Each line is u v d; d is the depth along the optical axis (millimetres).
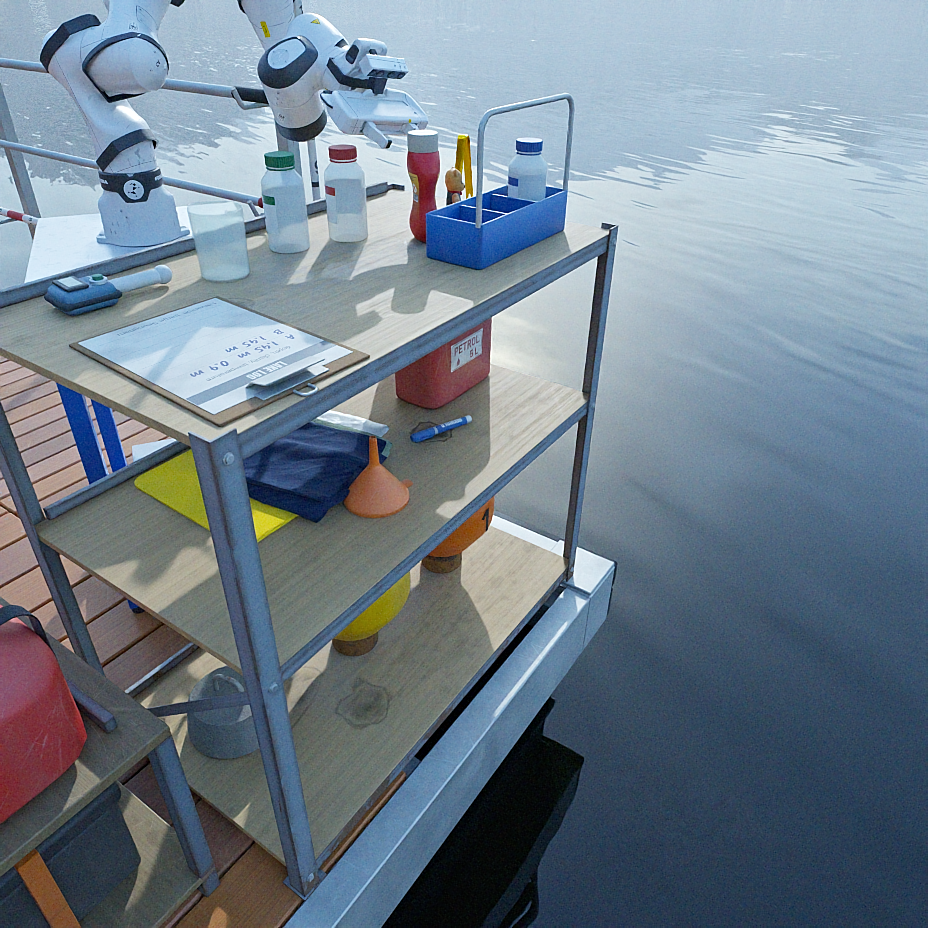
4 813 879
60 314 1035
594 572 1923
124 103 1459
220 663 1590
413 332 1000
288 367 865
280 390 843
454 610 1733
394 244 1327
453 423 1480
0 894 986
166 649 1702
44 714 885
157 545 1175
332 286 1144
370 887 1285
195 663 1589
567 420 1538
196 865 1186
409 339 981
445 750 1490
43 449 2404
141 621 1773
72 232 1595
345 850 1329
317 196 1691
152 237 1522
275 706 987
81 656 1354
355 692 1531
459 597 1769
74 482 2256
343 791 1345
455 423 1482
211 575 1119
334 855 1309
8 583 1886
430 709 1498
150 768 1448
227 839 1331
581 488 1742
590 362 1588
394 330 1005
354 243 1328
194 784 1352
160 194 1518
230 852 1312
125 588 1092
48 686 883
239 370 886
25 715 860
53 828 912
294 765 1077
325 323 1022
